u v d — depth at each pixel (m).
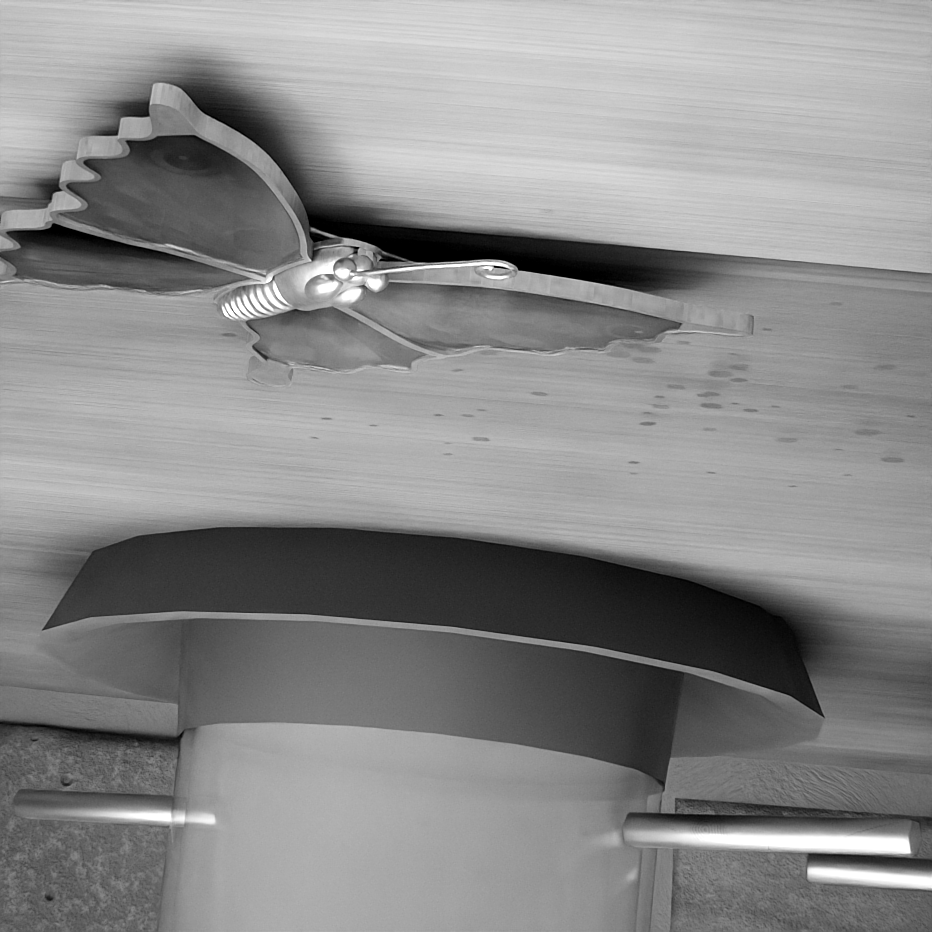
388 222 0.191
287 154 0.179
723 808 0.472
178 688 0.376
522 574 0.299
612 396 0.232
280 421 0.254
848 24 0.147
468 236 0.198
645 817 0.320
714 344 0.213
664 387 0.228
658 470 0.258
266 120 0.173
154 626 0.351
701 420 0.237
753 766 0.475
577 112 0.166
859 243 0.185
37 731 0.480
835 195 0.175
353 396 0.242
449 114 0.168
